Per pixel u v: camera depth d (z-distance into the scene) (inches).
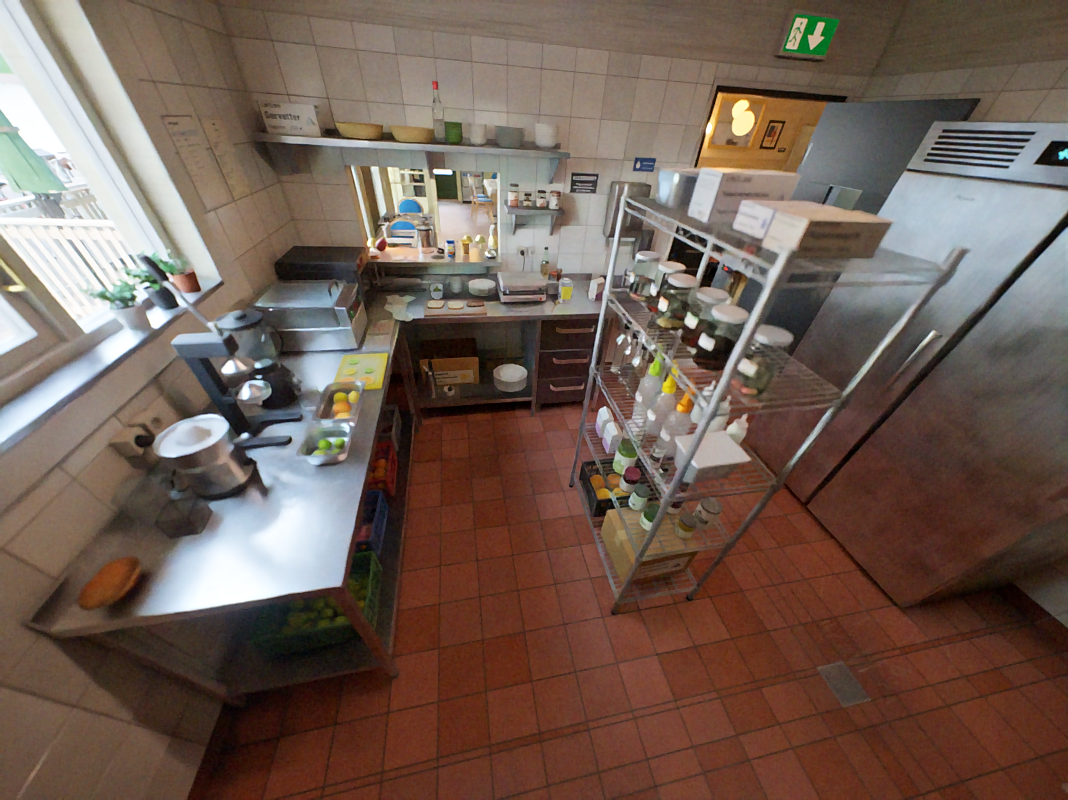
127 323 45.68
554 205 95.30
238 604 36.17
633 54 82.48
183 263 53.95
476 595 71.90
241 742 53.88
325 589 37.44
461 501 89.12
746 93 91.41
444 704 58.47
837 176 97.61
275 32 70.76
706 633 68.87
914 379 67.80
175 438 40.73
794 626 70.80
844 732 58.71
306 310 66.85
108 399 40.28
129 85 46.79
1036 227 52.43
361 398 57.84
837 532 84.47
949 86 79.91
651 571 68.15
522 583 74.25
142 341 45.18
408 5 71.77
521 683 61.20
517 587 73.60
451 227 302.63
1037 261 52.58
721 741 56.90
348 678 60.44
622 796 51.70
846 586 77.76
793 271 28.14
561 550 80.43
